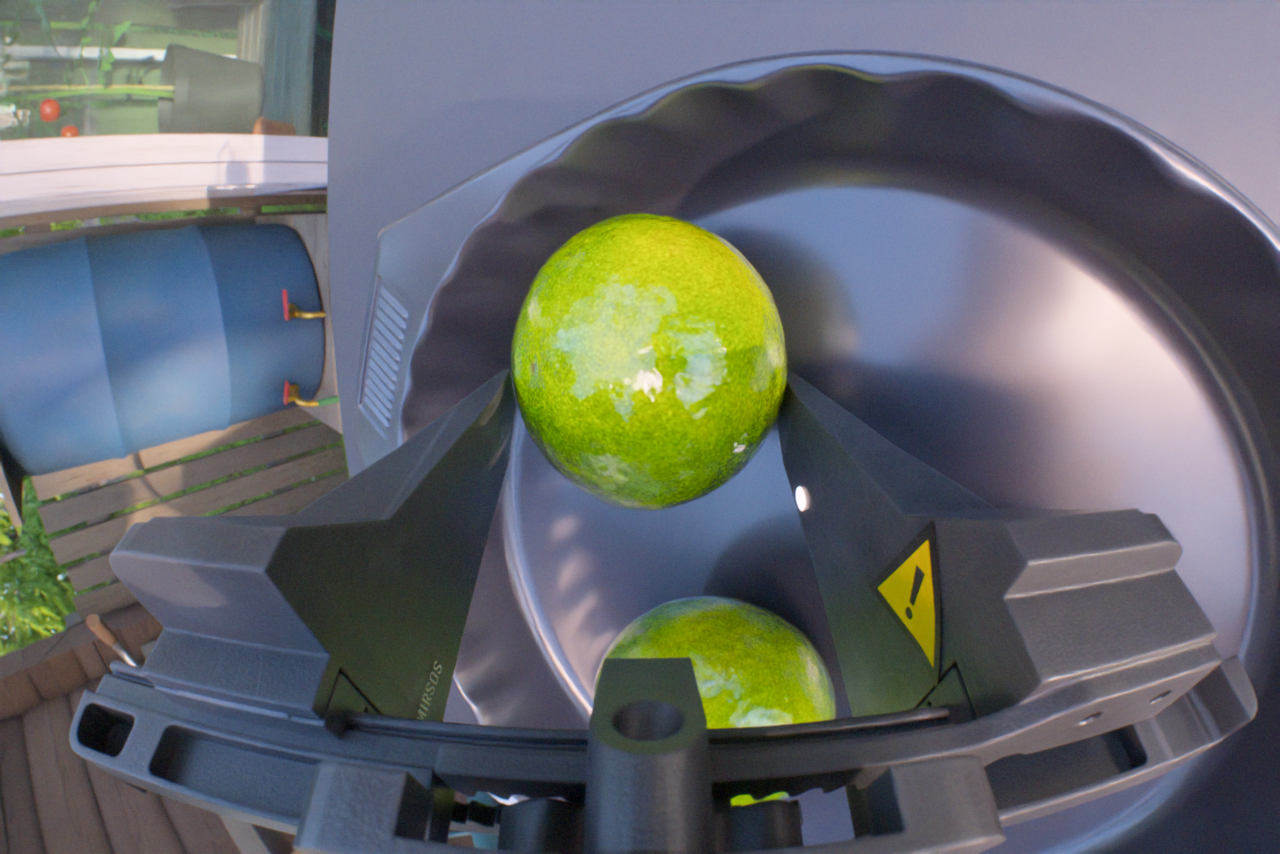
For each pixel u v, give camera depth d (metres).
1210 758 0.086
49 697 1.117
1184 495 0.088
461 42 0.179
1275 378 0.062
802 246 0.127
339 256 0.263
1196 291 0.071
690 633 0.125
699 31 0.130
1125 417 0.094
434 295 0.143
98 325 0.850
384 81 0.211
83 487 1.273
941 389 0.116
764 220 0.131
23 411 0.745
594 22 0.147
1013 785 0.054
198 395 1.091
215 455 1.647
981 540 0.057
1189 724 0.052
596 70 0.151
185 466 1.558
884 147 0.100
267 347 1.200
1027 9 0.086
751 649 0.120
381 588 0.072
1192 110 0.073
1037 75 0.090
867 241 0.118
